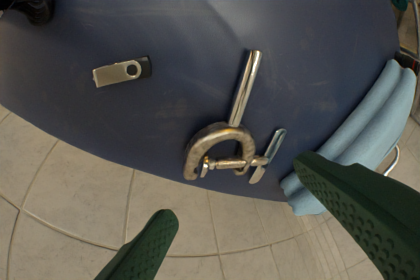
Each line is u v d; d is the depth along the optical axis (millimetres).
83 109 116
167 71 114
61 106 105
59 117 111
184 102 136
